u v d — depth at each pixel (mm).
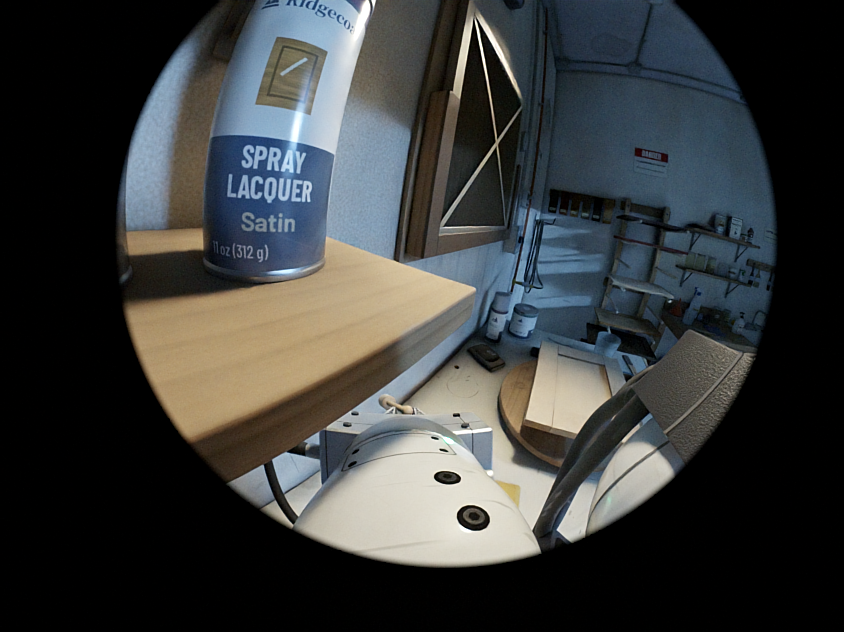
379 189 308
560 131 1752
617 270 1600
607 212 1583
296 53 63
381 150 293
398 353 66
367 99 249
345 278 102
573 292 1789
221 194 64
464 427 126
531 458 350
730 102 906
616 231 1593
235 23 95
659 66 1090
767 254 843
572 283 1792
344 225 269
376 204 309
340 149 238
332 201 247
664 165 1342
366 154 273
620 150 1520
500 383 605
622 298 1580
